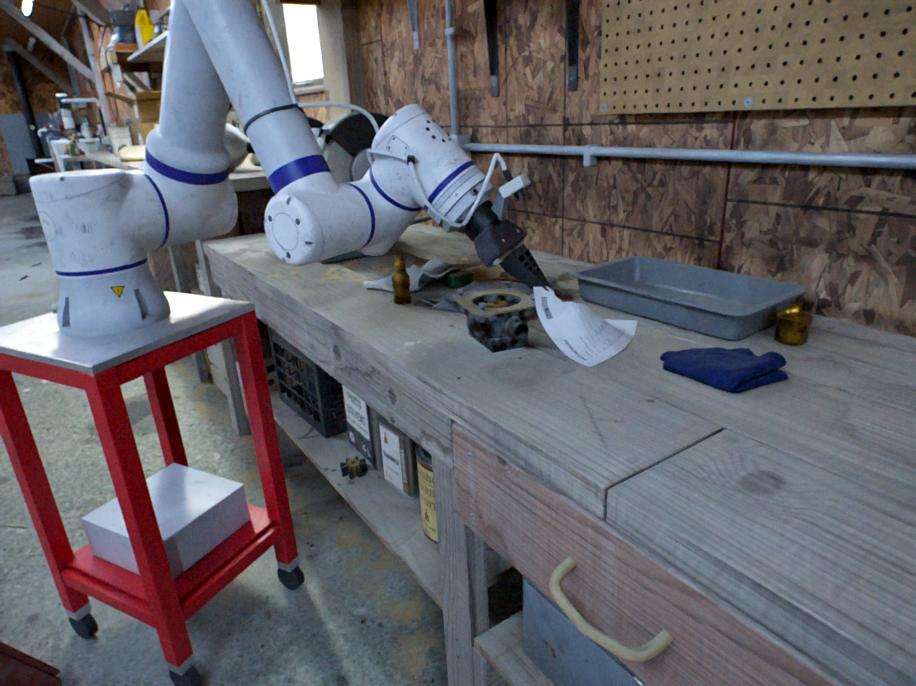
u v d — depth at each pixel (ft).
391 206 2.977
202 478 4.771
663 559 1.718
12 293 14.795
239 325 4.133
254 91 2.682
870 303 2.984
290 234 2.688
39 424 8.121
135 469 3.553
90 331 3.685
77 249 3.574
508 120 4.864
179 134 3.741
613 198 4.164
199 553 4.363
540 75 4.455
